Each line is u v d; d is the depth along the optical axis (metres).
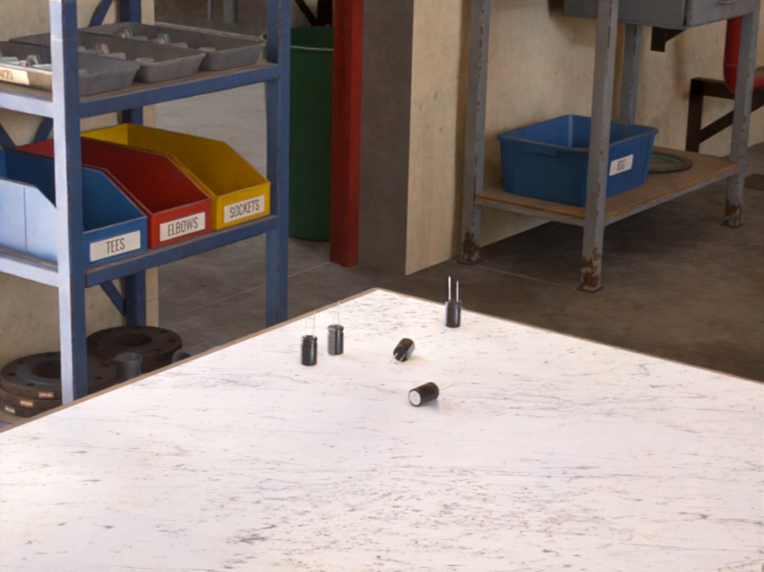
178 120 6.406
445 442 1.412
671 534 1.254
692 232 5.050
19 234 3.043
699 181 4.856
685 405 1.508
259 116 6.513
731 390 1.547
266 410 1.471
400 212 4.520
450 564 1.199
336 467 1.357
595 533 1.253
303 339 1.574
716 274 4.639
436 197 4.604
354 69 4.462
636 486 1.336
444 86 4.530
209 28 8.070
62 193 2.884
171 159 3.252
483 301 4.356
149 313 3.764
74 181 2.881
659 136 5.613
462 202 4.715
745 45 4.964
